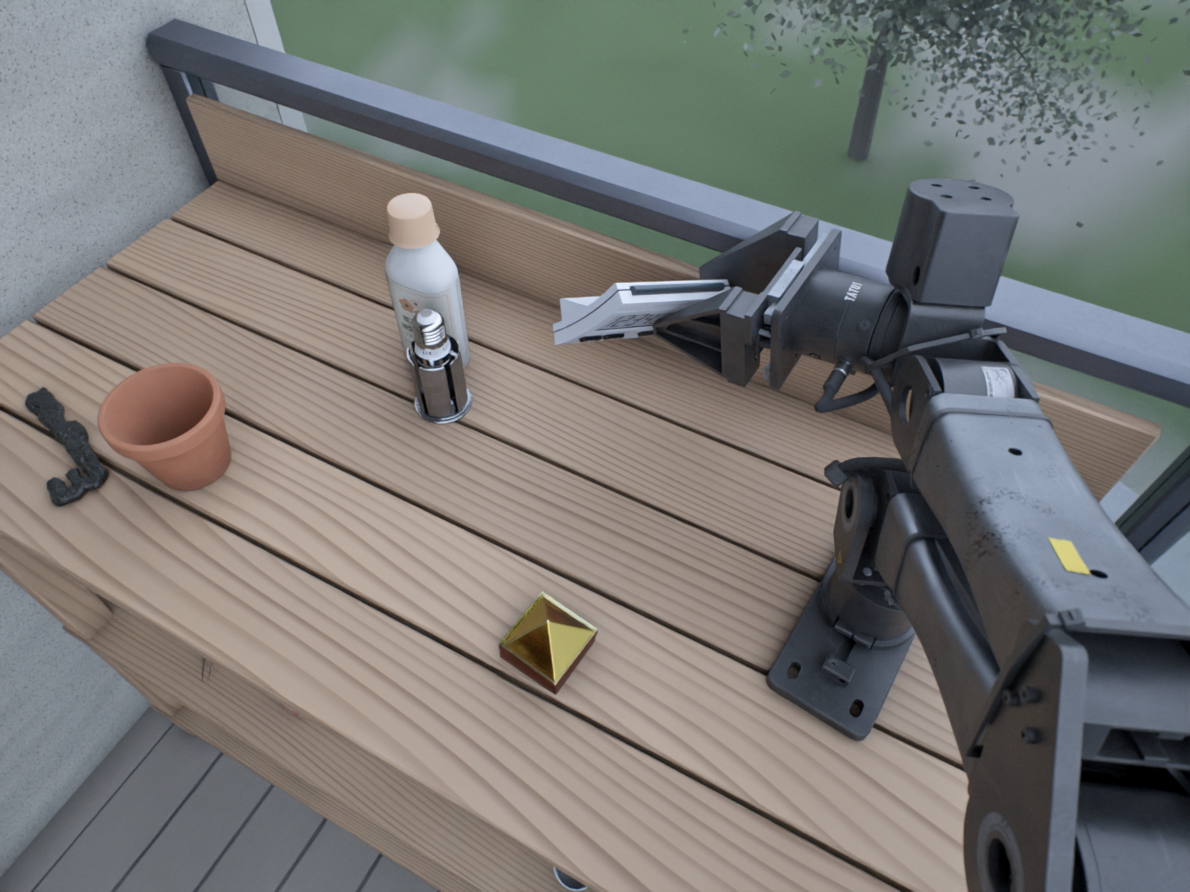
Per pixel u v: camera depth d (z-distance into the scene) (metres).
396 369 0.765
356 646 0.597
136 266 0.851
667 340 0.629
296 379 0.756
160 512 0.666
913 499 0.485
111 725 1.224
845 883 0.505
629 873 0.507
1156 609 0.301
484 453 0.706
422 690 0.577
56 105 0.809
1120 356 0.591
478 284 0.839
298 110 0.827
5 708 1.035
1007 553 0.338
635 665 0.590
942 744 0.558
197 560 0.639
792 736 0.560
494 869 0.831
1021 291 0.625
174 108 0.927
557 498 0.678
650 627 0.608
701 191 0.700
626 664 0.590
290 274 0.846
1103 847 0.277
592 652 0.595
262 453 0.704
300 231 0.889
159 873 1.143
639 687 0.580
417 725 0.562
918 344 0.498
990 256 0.474
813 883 0.505
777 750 0.554
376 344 0.785
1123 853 0.276
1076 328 0.601
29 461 0.696
